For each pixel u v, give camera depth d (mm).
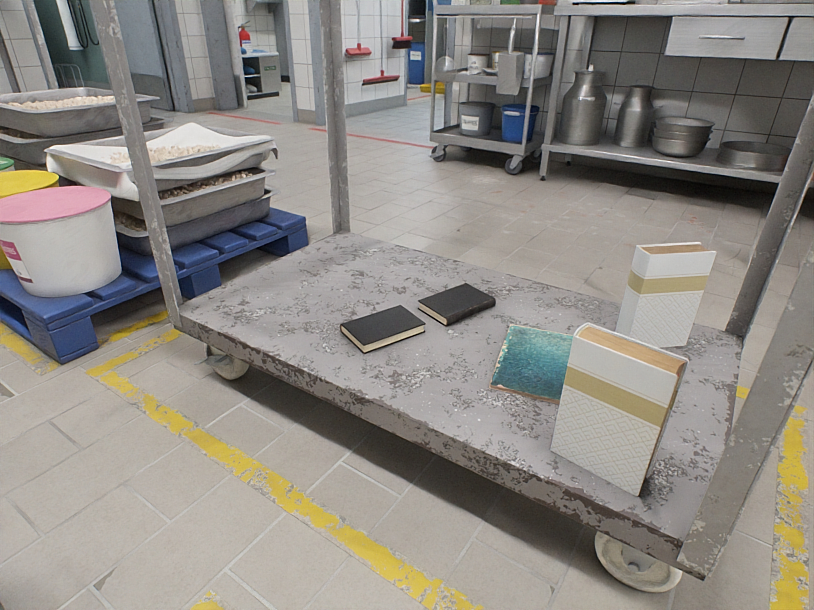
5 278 1411
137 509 924
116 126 1872
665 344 1039
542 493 753
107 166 1402
